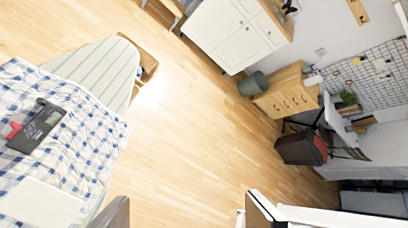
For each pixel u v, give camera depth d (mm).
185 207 1497
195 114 1812
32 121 380
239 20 1580
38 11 1232
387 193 2868
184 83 1829
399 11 1307
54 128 412
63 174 407
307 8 1704
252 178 2069
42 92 423
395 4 1284
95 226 76
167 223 1378
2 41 1085
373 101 2296
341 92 2295
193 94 1863
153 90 1599
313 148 2125
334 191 3265
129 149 1351
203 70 2042
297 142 2202
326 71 2123
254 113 2414
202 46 1917
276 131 2626
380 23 1640
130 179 1302
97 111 481
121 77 545
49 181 391
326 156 2220
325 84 2303
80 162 431
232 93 2245
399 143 2266
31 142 370
